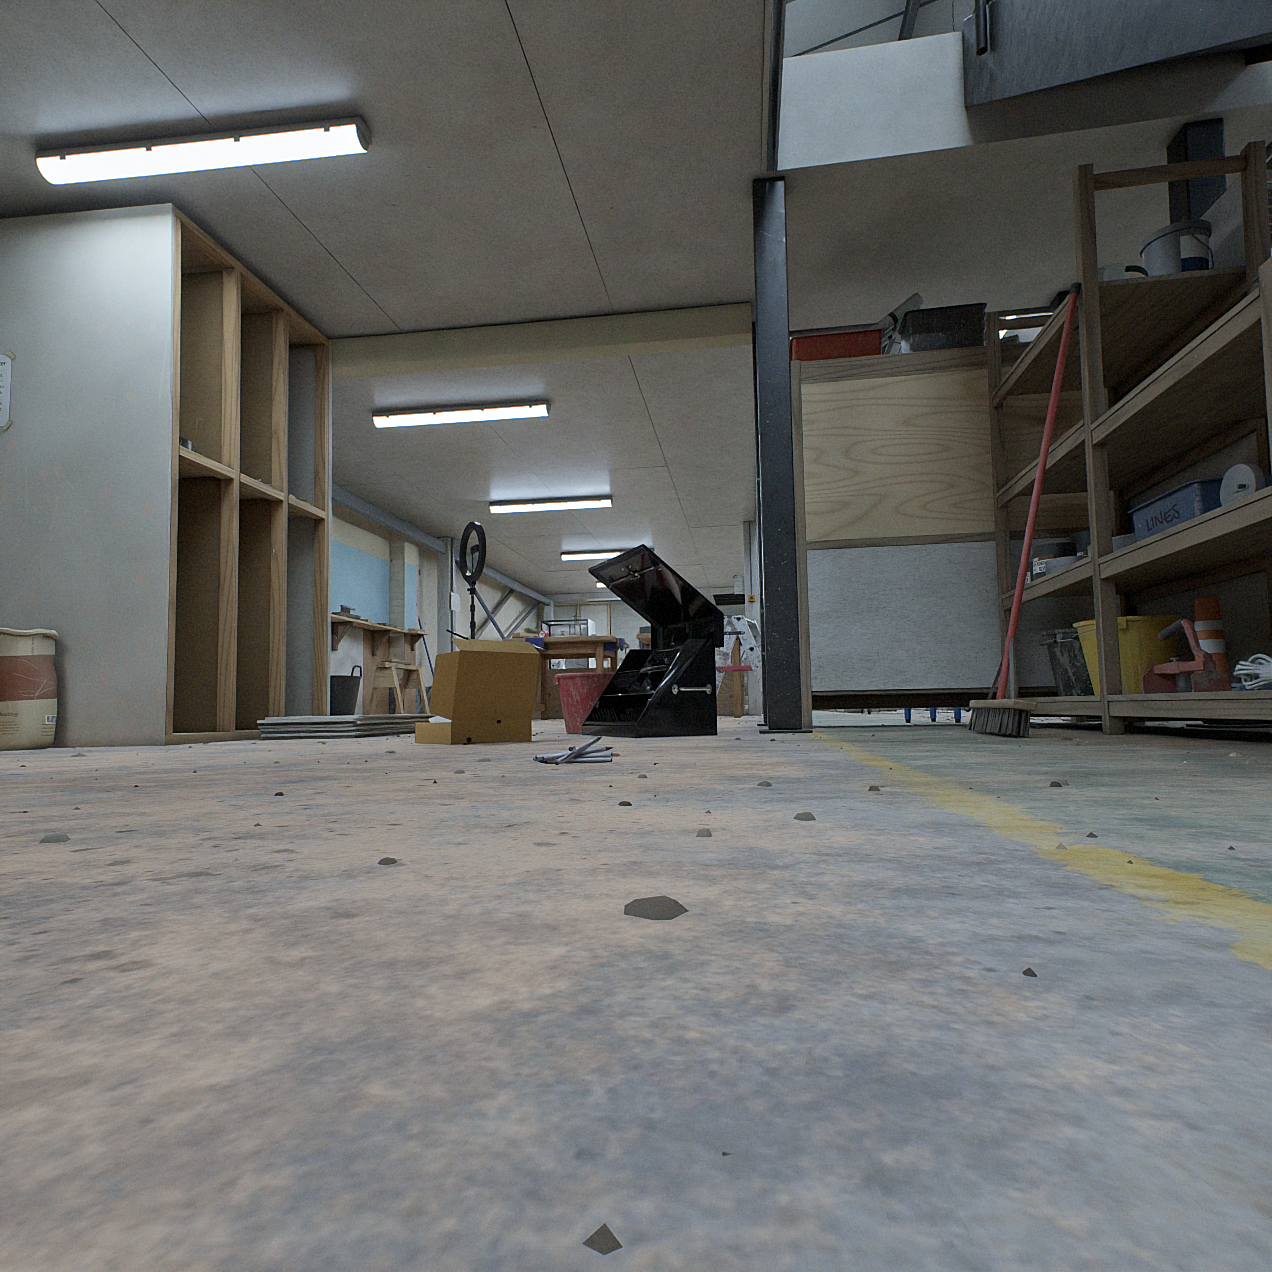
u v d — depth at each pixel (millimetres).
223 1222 166
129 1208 172
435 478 7221
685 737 2778
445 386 5205
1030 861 517
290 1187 177
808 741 2292
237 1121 206
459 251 3693
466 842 629
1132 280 2556
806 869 501
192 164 2974
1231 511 1803
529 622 14221
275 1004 287
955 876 475
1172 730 2690
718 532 9654
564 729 4290
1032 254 3826
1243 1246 155
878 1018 263
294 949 354
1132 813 731
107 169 3009
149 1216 169
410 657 8794
